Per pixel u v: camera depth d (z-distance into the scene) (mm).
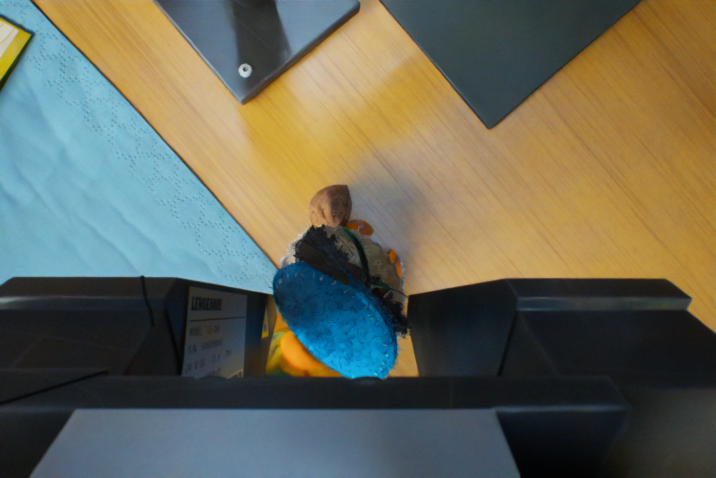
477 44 192
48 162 185
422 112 193
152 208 187
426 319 116
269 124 191
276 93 191
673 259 198
